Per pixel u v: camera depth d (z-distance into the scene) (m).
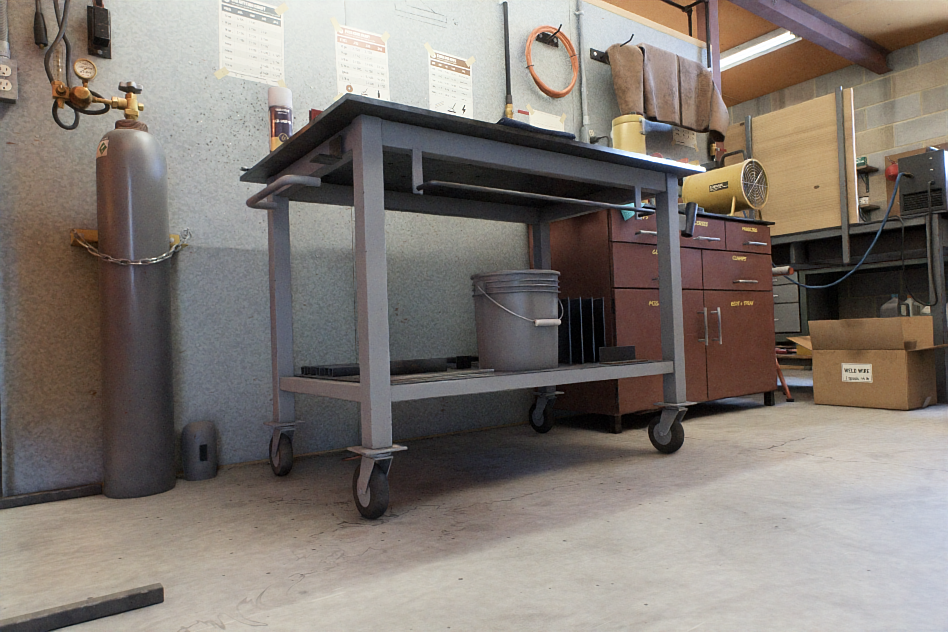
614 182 1.823
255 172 1.792
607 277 2.425
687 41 3.543
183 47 1.985
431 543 1.215
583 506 1.432
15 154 1.722
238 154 2.072
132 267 1.678
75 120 1.756
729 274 2.858
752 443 2.114
